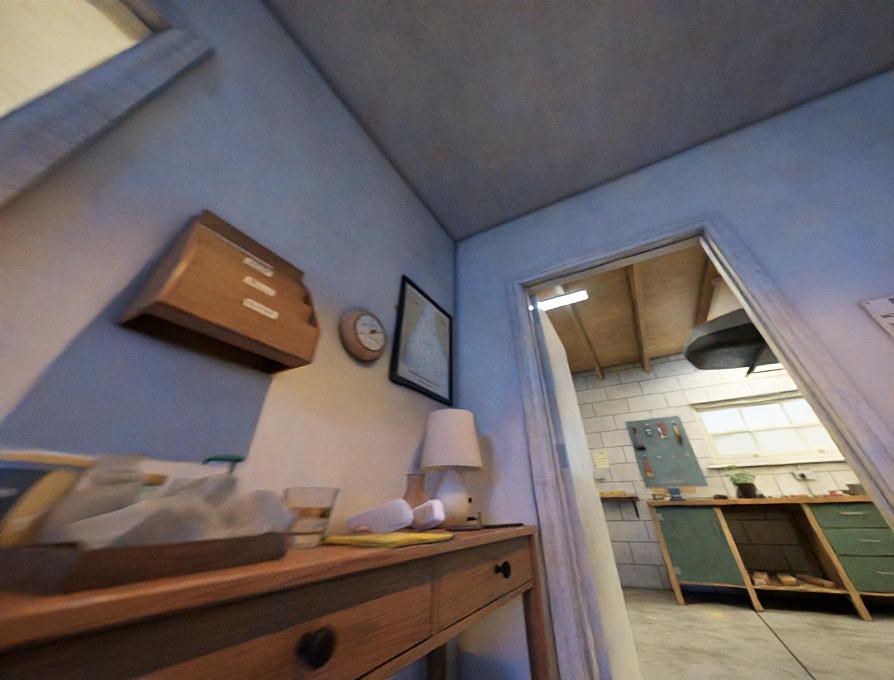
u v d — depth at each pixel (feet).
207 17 2.963
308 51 4.173
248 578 0.951
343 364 3.189
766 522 10.425
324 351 3.026
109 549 0.797
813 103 4.748
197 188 2.412
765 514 10.529
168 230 2.154
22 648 0.631
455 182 5.890
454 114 4.874
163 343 1.946
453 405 4.938
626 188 5.639
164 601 0.785
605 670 3.112
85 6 3.760
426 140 5.210
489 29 4.013
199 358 2.092
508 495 3.992
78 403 1.571
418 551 1.610
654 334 12.582
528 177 5.827
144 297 1.720
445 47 4.163
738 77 4.511
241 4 3.412
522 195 6.161
